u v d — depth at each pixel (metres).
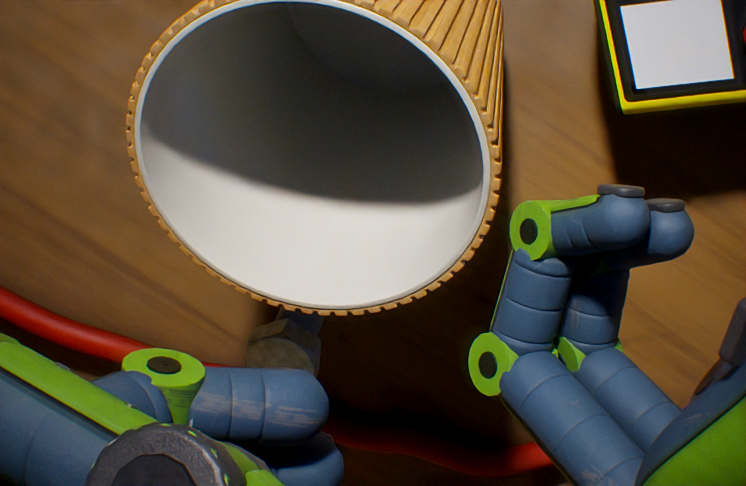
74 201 0.610
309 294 0.474
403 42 0.541
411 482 0.649
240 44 0.511
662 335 0.585
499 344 0.404
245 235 0.485
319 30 0.545
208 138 0.491
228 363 0.636
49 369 0.222
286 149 0.517
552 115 0.548
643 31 0.492
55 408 0.216
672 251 0.383
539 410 0.392
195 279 0.617
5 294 0.634
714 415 0.331
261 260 0.481
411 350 0.613
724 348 0.327
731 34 0.486
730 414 0.327
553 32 0.531
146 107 0.451
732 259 0.562
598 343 0.409
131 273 0.623
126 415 0.216
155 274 0.620
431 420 0.629
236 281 0.473
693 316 0.578
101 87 0.580
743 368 0.327
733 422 0.326
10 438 0.216
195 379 0.275
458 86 0.423
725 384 0.332
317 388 0.284
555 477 0.632
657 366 0.593
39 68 0.582
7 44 0.579
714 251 0.562
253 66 0.519
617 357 0.408
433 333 0.607
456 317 0.601
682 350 0.587
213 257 0.473
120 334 0.640
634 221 0.373
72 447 0.212
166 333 0.635
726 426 0.328
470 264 0.587
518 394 0.397
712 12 0.483
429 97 0.543
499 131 0.441
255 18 0.519
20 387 0.218
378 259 0.481
